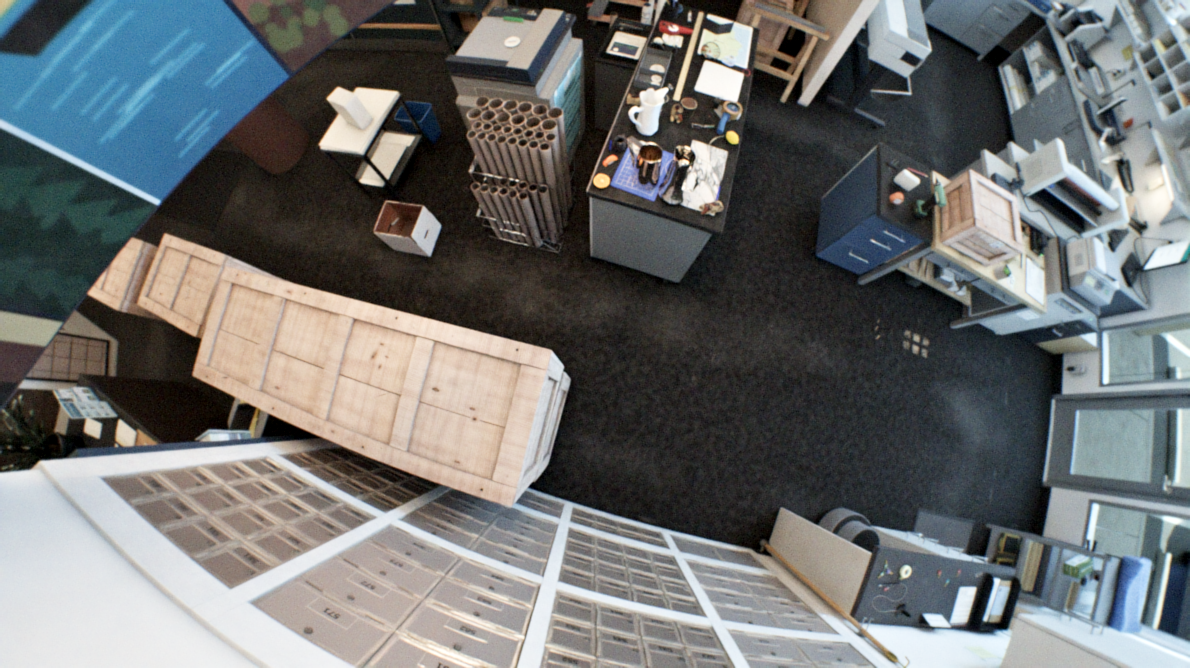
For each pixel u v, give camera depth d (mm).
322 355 1343
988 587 1238
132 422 1485
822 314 2510
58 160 228
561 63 1768
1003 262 1701
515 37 1587
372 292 2530
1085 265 1481
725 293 2529
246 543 694
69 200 262
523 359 1323
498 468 1266
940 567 1298
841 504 2302
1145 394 1574
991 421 2376
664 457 2365
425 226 2380
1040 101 2395
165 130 312
